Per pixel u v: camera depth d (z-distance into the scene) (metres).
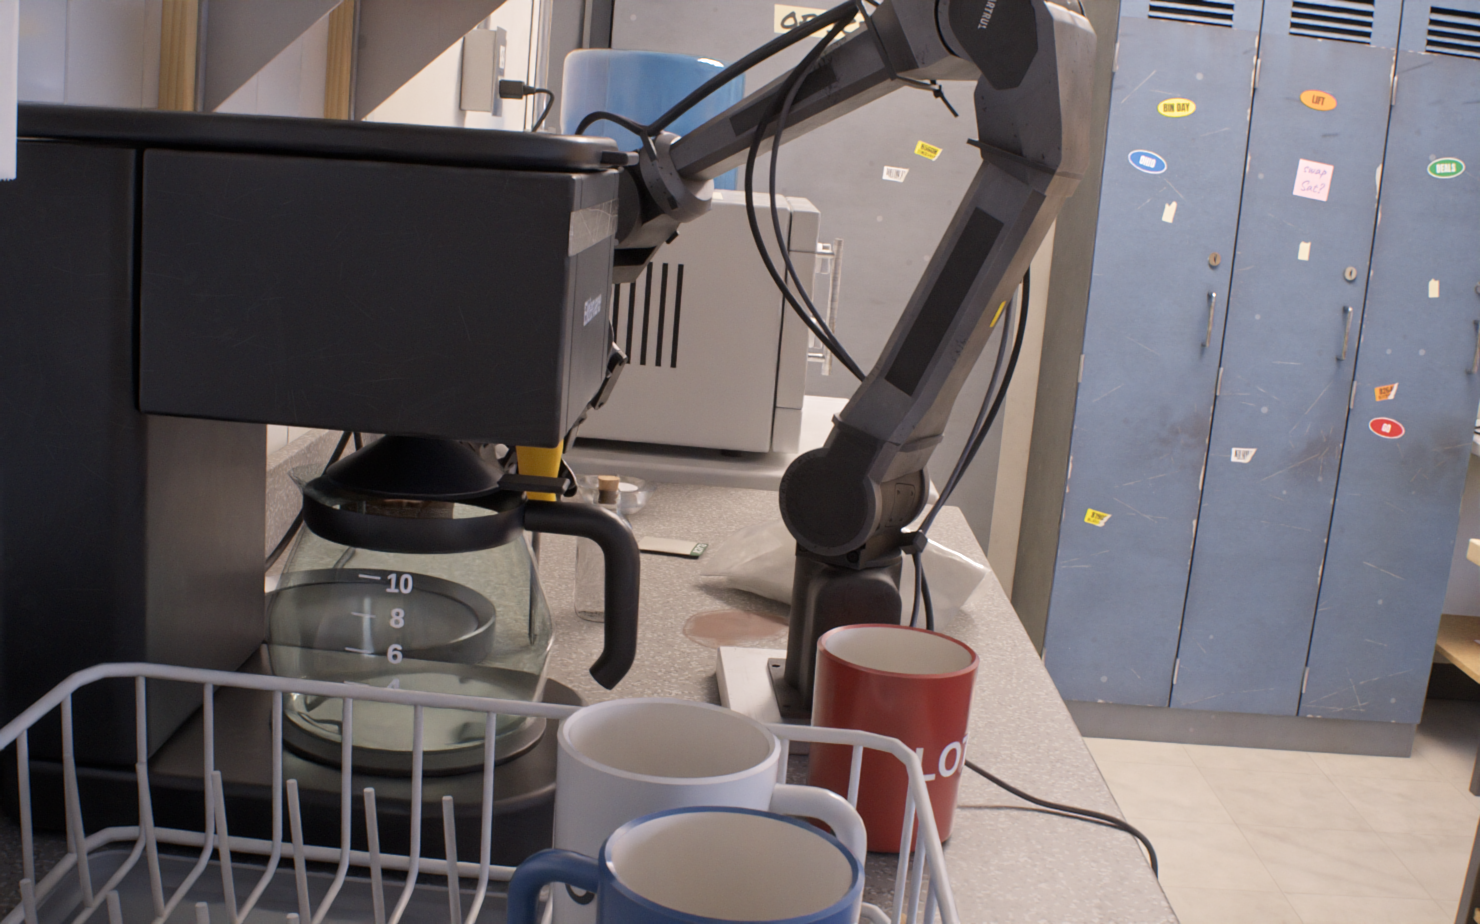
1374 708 3.423
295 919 0.468
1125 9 3.124
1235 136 3.170
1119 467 3.326
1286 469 3.314
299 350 0.631
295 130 0.612
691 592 1.174
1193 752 3.425
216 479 0.750
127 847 0.686
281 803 0.633
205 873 0.650
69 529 0.651
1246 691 3.423
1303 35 3.553
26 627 0.661
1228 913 2.649
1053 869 0.747
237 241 0.623
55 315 0.631
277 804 0.632
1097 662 3.420
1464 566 3.835
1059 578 3.382
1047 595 3.425
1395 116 3.147
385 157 0.618
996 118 0.798
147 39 0.910
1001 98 0.790
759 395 1.607
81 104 0.829
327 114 1.310
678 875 0.502
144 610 0.667
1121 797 3.144
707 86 0.877
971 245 0.825
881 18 0.830
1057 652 3.418
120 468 0.646
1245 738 3.468
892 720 0.733
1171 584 3.377
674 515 1.413
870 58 0.843
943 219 3.570
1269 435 3.300
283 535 1.208
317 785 0.682
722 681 0.940
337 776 0.694
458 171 0.614
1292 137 3.165
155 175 0.618
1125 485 3.334
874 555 0.897
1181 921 2.611
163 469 0.676
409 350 0.630
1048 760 0.890
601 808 0.529
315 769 0.699
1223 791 3.207
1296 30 3.118
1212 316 3.216
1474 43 3.108
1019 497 3.836
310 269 0.624
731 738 0.590
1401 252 3.207
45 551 0.653
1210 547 3.357
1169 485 3.331
